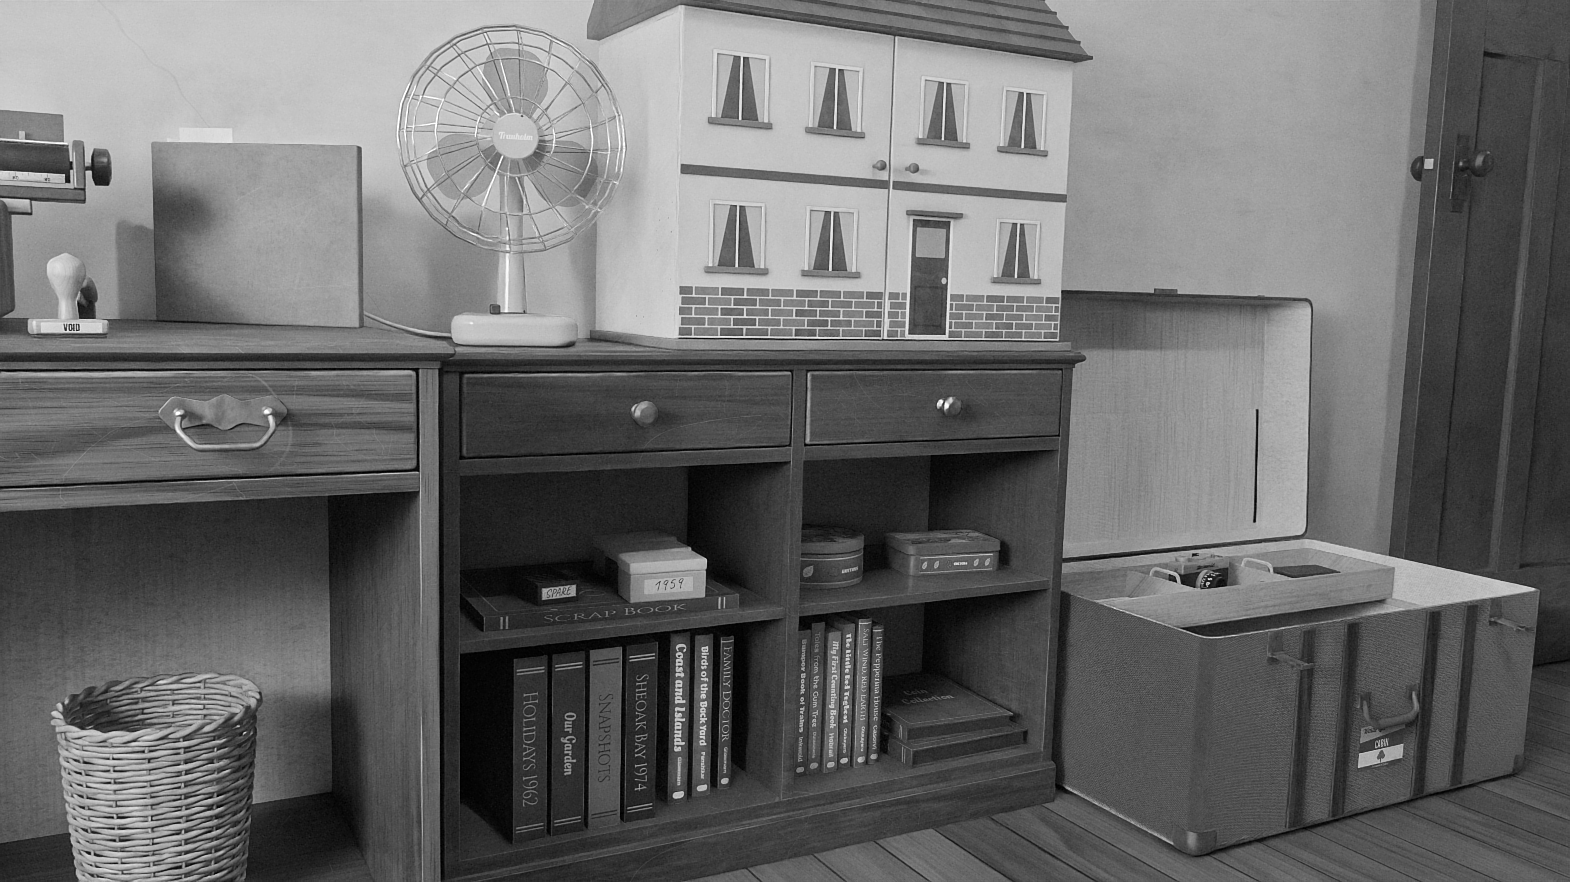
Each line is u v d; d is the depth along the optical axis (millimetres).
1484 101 2662
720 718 1860
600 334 1919
